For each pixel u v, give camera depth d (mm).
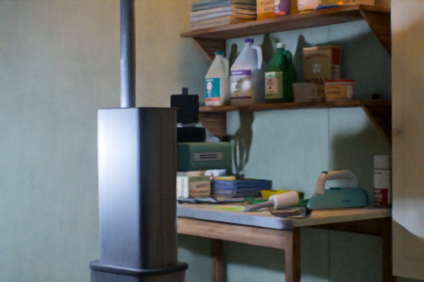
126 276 2432
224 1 3627
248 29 3573
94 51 3622
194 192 3479
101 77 3646
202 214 3106
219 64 3762
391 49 3133
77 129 3571
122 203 2470
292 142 3622
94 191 3627
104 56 3654
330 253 3453
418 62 2890
